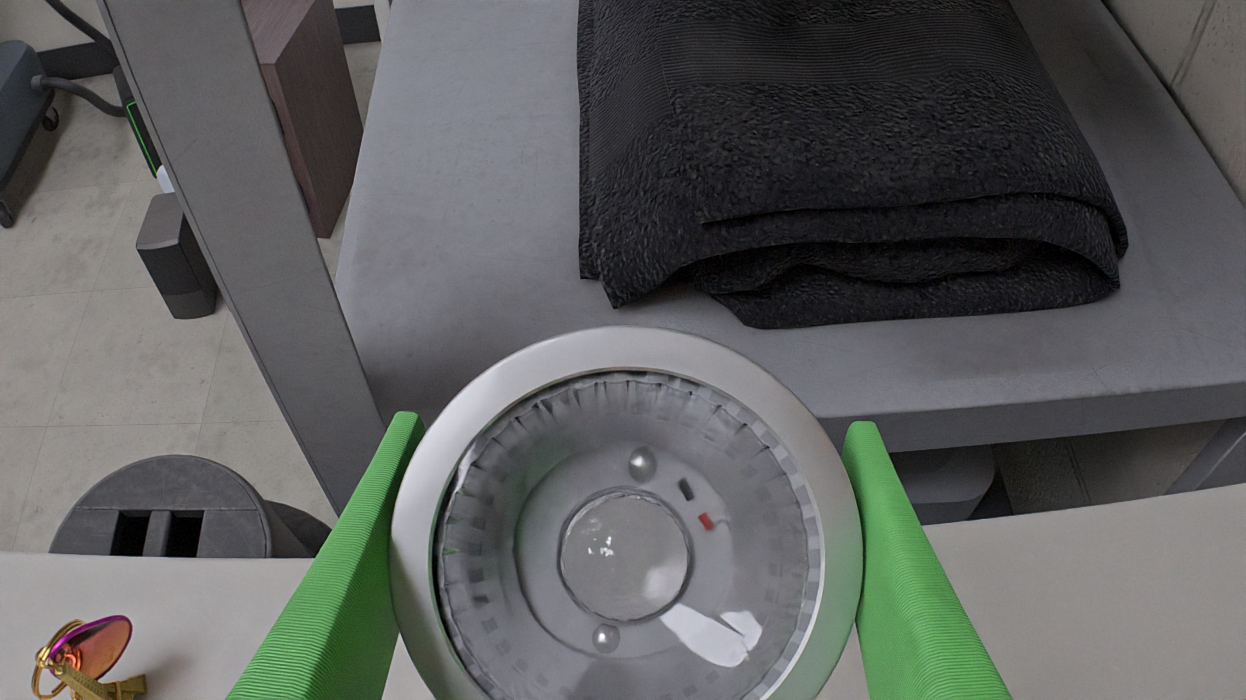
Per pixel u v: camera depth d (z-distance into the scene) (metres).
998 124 0.354
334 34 1.581
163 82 0.212
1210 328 0.371
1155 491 0.544
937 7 0.409
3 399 1.454
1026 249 0.372
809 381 0.359
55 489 1.342
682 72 0.380
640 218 0.369
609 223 0.383
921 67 0.378
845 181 0.344
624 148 0.393
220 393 1.459
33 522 1.303
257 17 1.456
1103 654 0.274
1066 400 0.352
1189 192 0.426
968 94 0.365
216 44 0.206
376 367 0.368
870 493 0.097
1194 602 0.282
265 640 0.077
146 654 0.281
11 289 1.620
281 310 0.282
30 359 1.510
